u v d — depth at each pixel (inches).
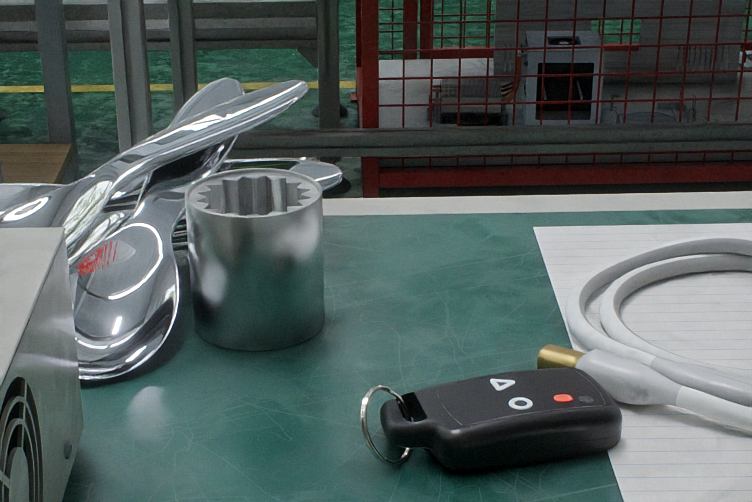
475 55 131.92
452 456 17.32
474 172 107.63
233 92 23.82
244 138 102.19
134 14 72.18
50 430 16.01
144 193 21.67
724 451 17.81
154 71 142.84
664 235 23.77
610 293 21.20
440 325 21.06
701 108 117.01
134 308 20.84
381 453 17.95
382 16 159.92
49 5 96.69
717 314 21.16
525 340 20.59
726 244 22.26
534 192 112.29
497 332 20.83
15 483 14.25
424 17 130.46
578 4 121.21
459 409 17.70
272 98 23.07
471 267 22.86
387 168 108.54
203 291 20.40
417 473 17.53
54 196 21.70
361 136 102.11
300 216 19.85
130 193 22.04
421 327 21.02
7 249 16.49
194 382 19.66
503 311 21.44
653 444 17.98
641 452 17.82
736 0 119.81
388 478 17.44
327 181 22.79
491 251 23.40
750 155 108.37
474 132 102.14
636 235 23.79
